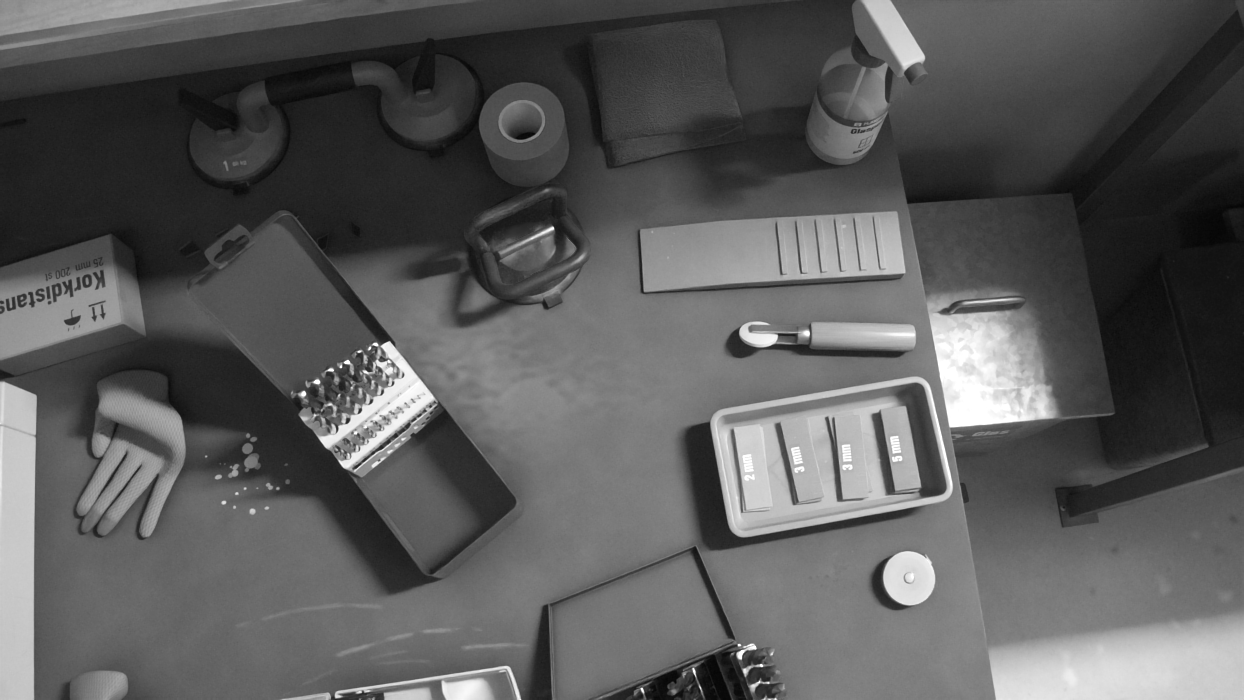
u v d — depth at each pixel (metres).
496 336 1.023
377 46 1.139
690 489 0.980
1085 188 1.607
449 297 1.034
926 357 1.007
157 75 1.135
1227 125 1.578
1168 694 1.726
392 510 0.980
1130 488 1.562
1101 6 1.208
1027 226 1.460
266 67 1.108
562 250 1.021
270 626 0.956
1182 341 1.466
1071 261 1.445
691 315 1.023
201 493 0.990
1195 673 1.734
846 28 1.101
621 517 0.975
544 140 1.005
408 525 0.976
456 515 0.978
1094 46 1.301
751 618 0.948
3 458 0.946
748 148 1.067
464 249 1.047
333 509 0.983
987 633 1.763
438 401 0.982
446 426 1.000
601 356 1.015
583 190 1.060
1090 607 1.768
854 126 0.973
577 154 1.070
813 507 0.970
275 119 1.076
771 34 1.101
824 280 1.021
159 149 1.086
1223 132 1.603
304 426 1.005
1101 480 1.824
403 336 1.025
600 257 1.041
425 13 1.090
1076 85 1.402
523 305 1.030
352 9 0.665
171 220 1.064
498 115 1.014
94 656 0.952
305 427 1.004
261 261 0.858
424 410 0.993
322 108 1.092
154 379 0.998
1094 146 1.610
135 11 0.658
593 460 0.989
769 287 1.029
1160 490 1.469
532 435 0.997
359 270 1.044
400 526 0.976
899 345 0.988
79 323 0.984
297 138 1.084
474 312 1.030
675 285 1.024
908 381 0.965
